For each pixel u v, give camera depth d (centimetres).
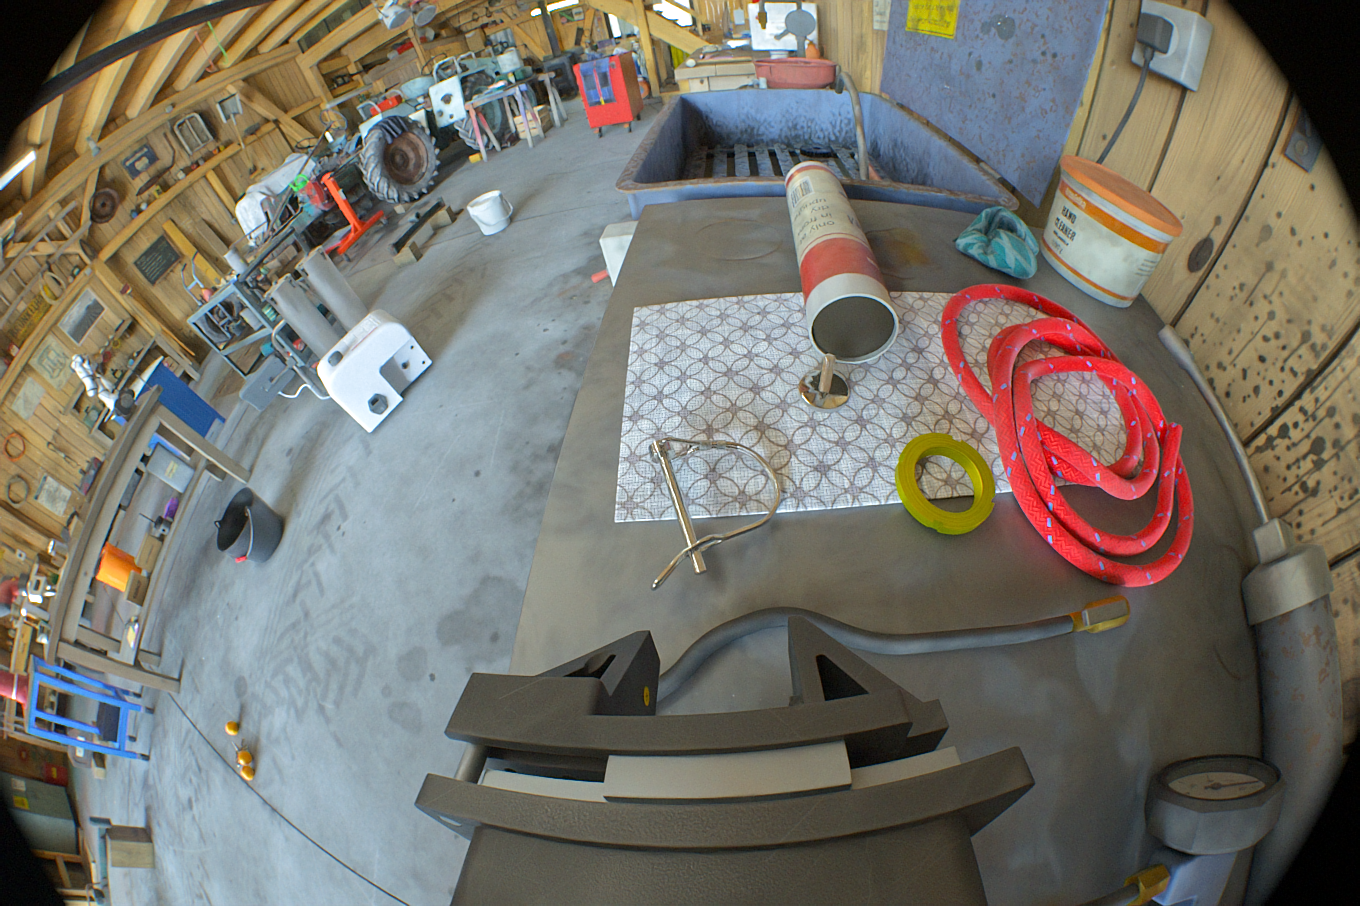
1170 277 20.6
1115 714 10.8
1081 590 14.5
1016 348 19.9
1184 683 9.7
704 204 38.0
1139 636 12.2
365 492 144.4
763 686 16.0
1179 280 19.4
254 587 130.6
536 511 126.4
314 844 73.7
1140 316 22.6
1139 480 14.8
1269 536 7.6
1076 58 15.7
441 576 119.9
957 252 29.1
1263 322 10.0
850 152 81.8
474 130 381.5
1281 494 9.8
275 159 361.1
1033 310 24.1
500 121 425.1
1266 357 10.4
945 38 36.5
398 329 147.3
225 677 108.8
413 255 250.1
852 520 19.1
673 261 32.6
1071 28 13.7
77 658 52.6
